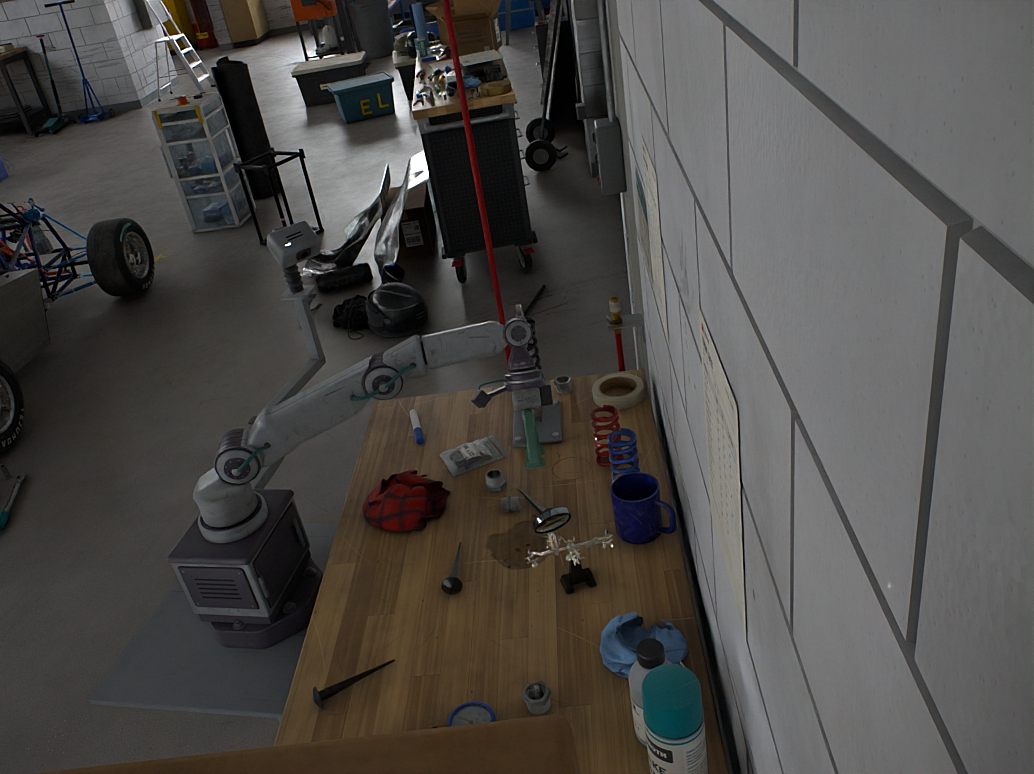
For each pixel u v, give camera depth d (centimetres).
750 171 59.5
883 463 38.4
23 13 1031.3
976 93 25.5
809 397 50.5
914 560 35.9
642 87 133.9
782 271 53.5
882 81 32.9
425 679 131.9
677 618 134.7
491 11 549.7
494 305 450.6
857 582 45.0
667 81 100.8
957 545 31.1
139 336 485.6
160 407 411.1
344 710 129.2
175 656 167.1
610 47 214.3
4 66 1005.9
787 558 63.2
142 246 543.6
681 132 93.7
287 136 838.4
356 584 152.1
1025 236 23.7
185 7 1452.1
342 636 142.0
